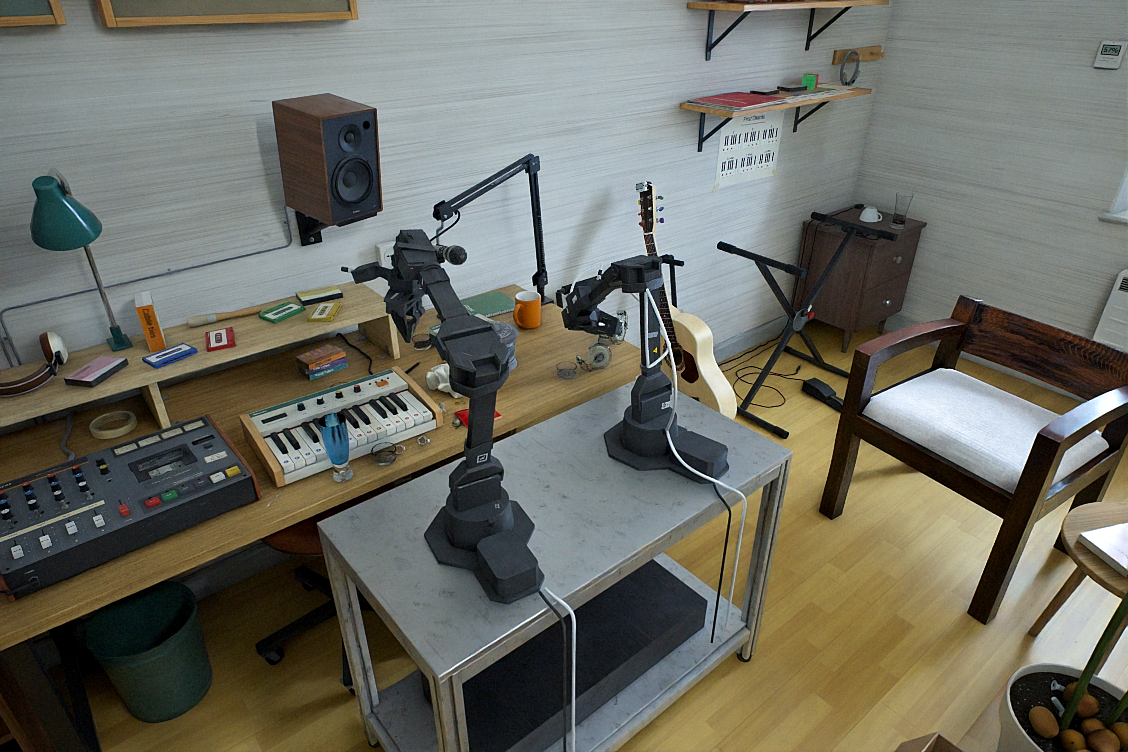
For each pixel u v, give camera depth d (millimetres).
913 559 2388
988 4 3068
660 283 1533
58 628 1879
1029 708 1619
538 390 1887
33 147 1550
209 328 1825
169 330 1815
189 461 1497
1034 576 2323
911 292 3740
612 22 2390
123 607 1890
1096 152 2938
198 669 1882
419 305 1436
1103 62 2813
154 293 1815
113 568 1324
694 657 1865
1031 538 2478
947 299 3605
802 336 3292
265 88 1796
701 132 2864
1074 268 3130
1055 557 2399
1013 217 3254
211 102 1732
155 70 1636
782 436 2985
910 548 2433
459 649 1193
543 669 1712
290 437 1592
